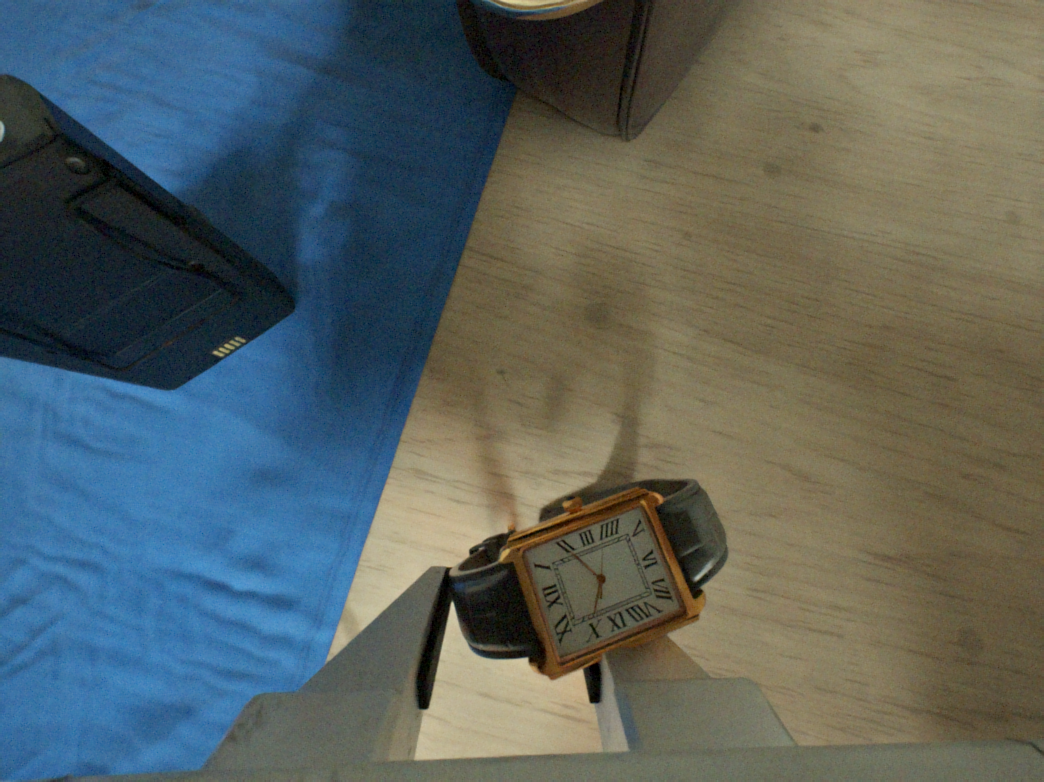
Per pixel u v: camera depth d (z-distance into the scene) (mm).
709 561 72
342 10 199
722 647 125
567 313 156
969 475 140
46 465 137
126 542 131
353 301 156
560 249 164
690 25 123
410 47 193
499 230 166
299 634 124
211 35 194
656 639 68
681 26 118
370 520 133
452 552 132
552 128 181
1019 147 181
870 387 149
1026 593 130
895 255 165
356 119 181
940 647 126
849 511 137
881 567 132
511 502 136
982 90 190
